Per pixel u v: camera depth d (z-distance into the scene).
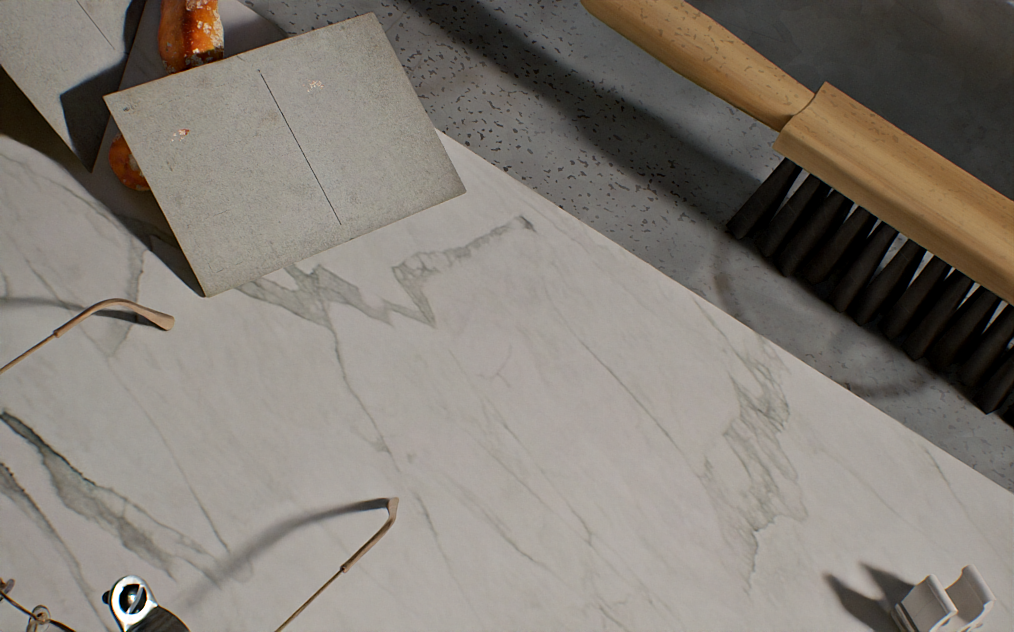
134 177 0.743
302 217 0.759
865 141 0.792
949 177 0.792
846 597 0.724
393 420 0.716
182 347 0.710
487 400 0.736
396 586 0.669
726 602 0.706
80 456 0.667
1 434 0.663
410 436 0.714
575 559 0.699
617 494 0.724
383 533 0.647
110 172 0.755
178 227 0.729
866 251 0.804
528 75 0.868
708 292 0.811
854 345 0.815
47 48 0.743
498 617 0.673
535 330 0.767
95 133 0.761
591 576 0.696
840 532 0.744
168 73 0.800
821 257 0.819
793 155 0.790
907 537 0.753
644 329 0.784
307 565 0.664
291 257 0.751
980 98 0.835
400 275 0.765
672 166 0.856
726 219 0.844
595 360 0.765
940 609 0.699
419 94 0.839
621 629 0.685
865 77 0.858
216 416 0.694
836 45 0.855
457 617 0.668
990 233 0.777
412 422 0.718
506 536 0.697
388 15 0.867
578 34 0.897
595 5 0.811
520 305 0.773
